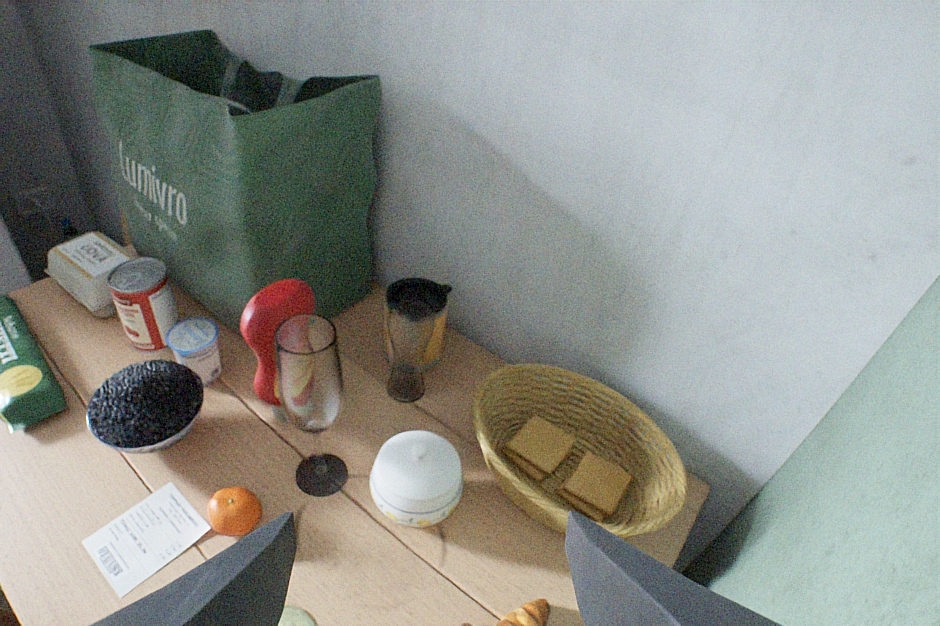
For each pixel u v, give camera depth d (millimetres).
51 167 1685
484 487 589
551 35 503
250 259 599
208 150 550
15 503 487
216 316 717
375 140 721
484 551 528
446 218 707
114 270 636
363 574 492
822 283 448
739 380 548
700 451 621
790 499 449
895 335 411
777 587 352
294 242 651
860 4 343
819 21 362
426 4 568
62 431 561
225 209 554
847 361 462
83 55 1262
